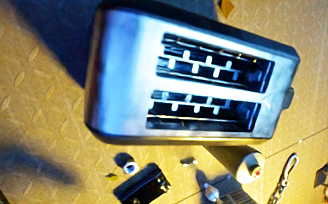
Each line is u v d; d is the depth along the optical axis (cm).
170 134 17.7
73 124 31.3
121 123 15.6
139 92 15.3
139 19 13.7
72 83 29.4
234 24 37.6
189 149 42.6
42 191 32.6
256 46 18.6
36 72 27.2
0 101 26.5
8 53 25.3
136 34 14.0
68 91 29.6
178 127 18.8
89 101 16.2
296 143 58.6
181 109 27.2
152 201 42.9
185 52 20.1
